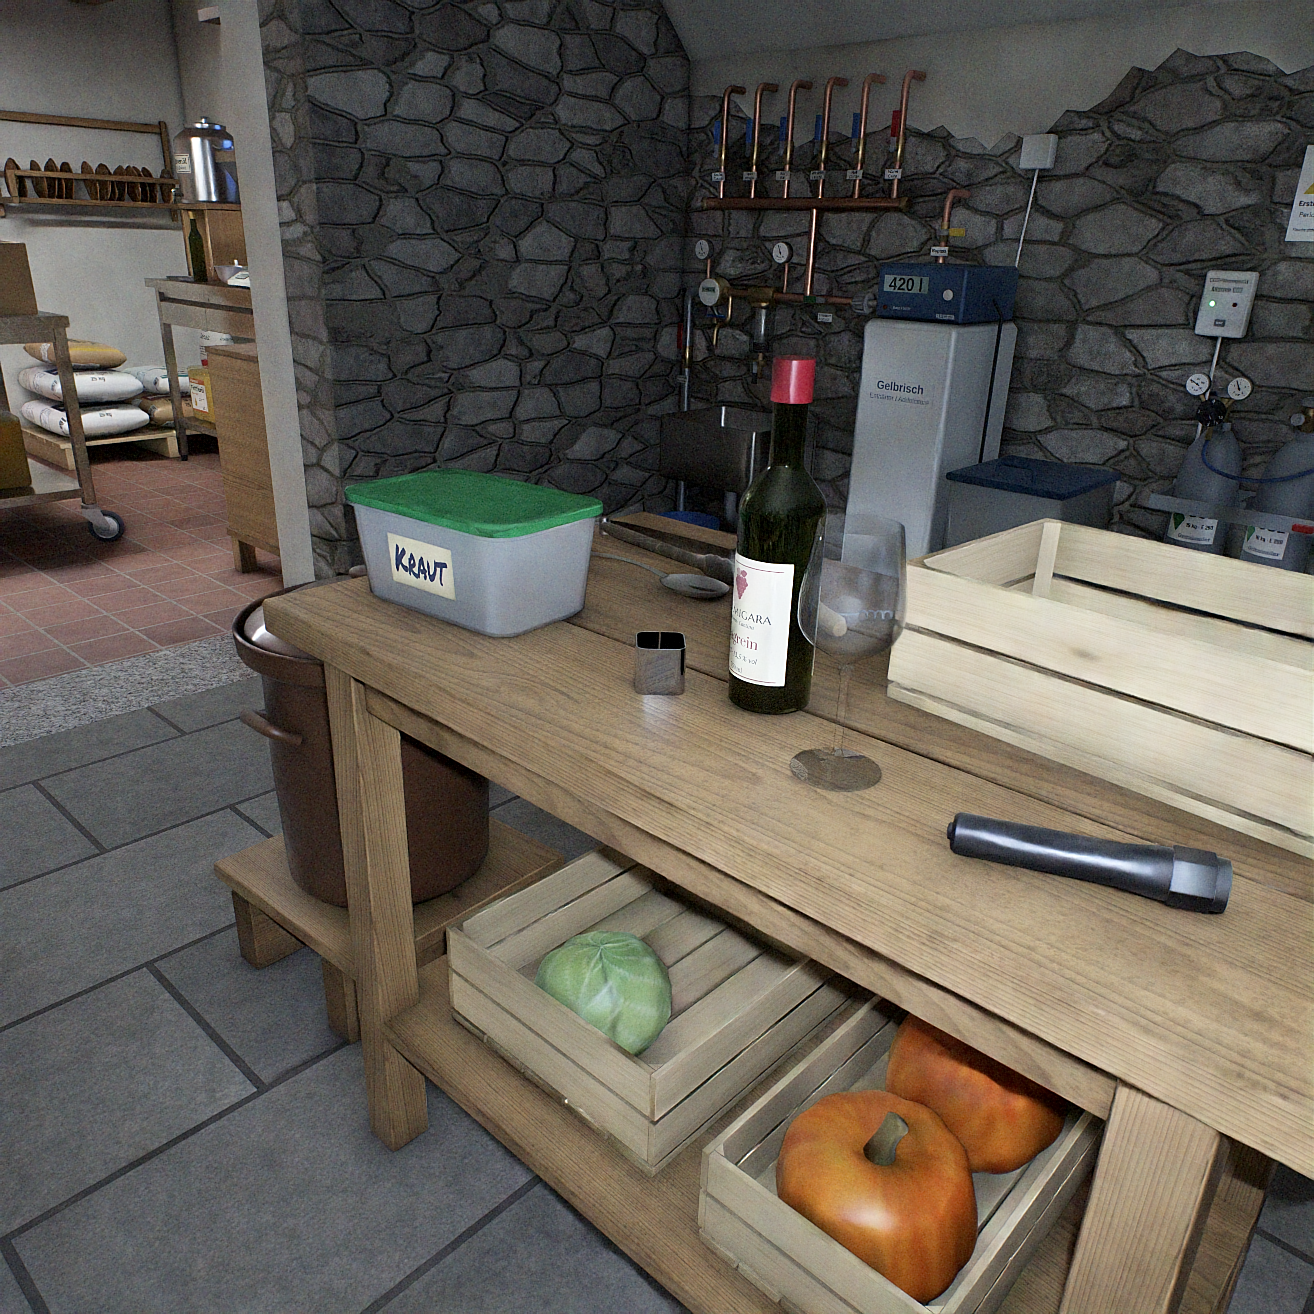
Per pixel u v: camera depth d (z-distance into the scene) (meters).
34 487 3.920
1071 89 2.650
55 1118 1.455
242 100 2.737
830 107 3.025
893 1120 0.988
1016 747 0.873
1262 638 0.946
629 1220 1.076
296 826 1.603
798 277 3.337
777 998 1.222
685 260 3.628
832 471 3.440
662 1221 1.076
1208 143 2.479
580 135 3.165
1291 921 0.657
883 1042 1.268
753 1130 1.068
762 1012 1.204
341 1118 1.469
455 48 2.786
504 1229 1.314
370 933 1.284
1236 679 0.730
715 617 1.150
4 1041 1.587
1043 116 2.712
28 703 2.686
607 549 1.385
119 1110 1.471
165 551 3.954
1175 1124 0.606
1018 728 0.880
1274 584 0.928
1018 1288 1.019
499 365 3.182
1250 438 2.580
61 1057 1.560
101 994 1.690
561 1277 1.256
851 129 3.083
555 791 0.966
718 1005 1.364
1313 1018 0.574
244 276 4.587
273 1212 1.327
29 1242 1.278
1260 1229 1.346
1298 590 0.915
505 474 3.318
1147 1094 0.613
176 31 5.536
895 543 2.887
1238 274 2.472
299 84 2.546
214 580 3.652
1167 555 0.990
